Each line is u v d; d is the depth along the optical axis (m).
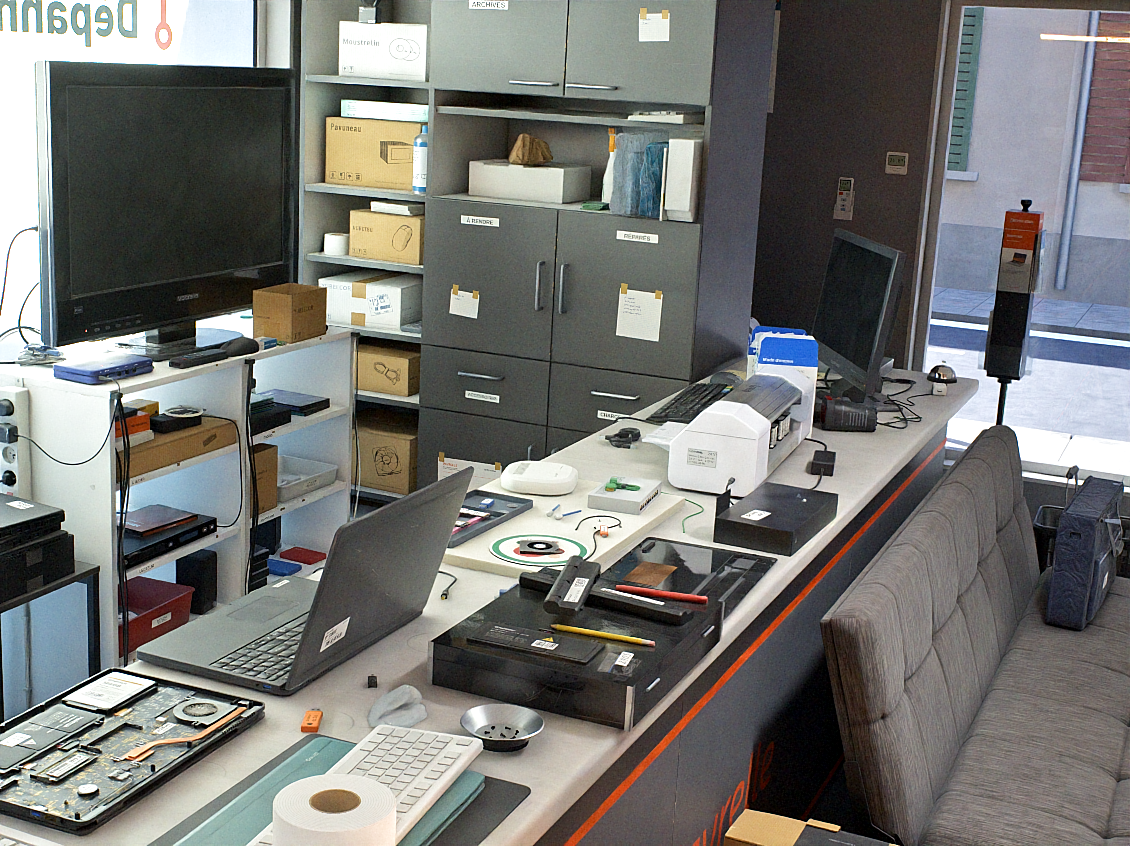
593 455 3.249
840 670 2.707
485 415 4.409
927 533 3.196
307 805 1.215
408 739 1.776
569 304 4.233
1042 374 9.912
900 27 5.489
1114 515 3.905
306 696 1.962
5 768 1.689
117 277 3.570
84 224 3.443
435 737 1.782
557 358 4.280
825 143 5.680
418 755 1.735
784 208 5.790
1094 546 3.674
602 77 4.067
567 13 4.074
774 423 3.136
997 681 3.416
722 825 2.694
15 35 3.613
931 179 5.612
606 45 4.045
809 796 3.337
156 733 1.804
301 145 4.511
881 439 3.536
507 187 4.404
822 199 5.724
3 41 3.582
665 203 4.021
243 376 3.788
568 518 2.728
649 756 2.251
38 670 3.585
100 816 1.603
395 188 4.515
